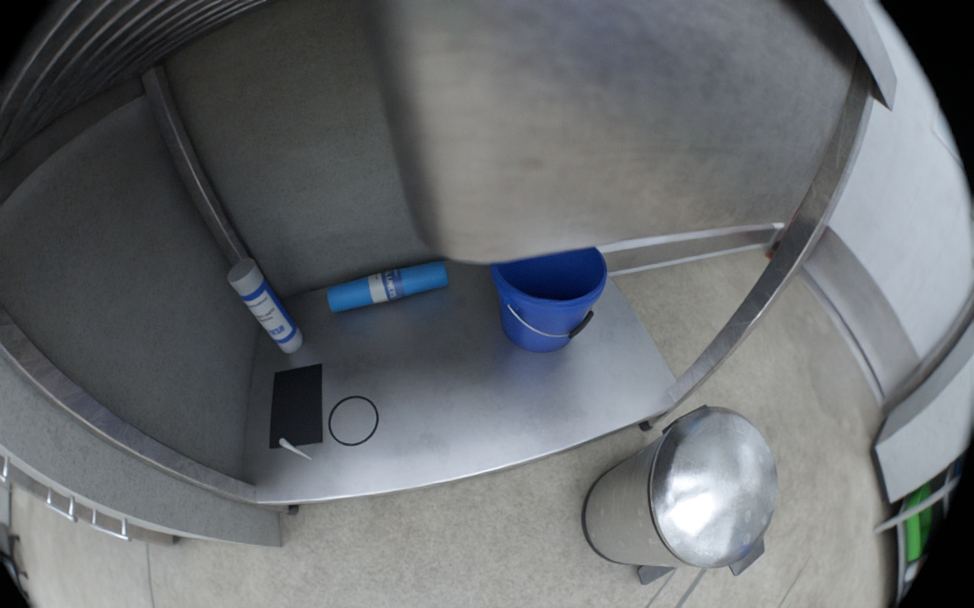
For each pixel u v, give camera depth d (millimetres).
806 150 145
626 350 665
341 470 537
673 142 140
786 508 471
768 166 160
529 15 83
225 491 408
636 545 364
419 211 179
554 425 575
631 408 579
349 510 638
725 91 111
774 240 1136
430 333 730
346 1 362
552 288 757
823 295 932
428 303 787
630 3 77
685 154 147
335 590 508
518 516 619
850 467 438
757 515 248
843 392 619
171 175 442
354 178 665
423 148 138
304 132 548
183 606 381
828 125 118
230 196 593
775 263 290
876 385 564
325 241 772
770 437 620
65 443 144
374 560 562
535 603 485
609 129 131
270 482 514
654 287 1019
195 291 529
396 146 151
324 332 749
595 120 126
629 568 504
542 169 145
